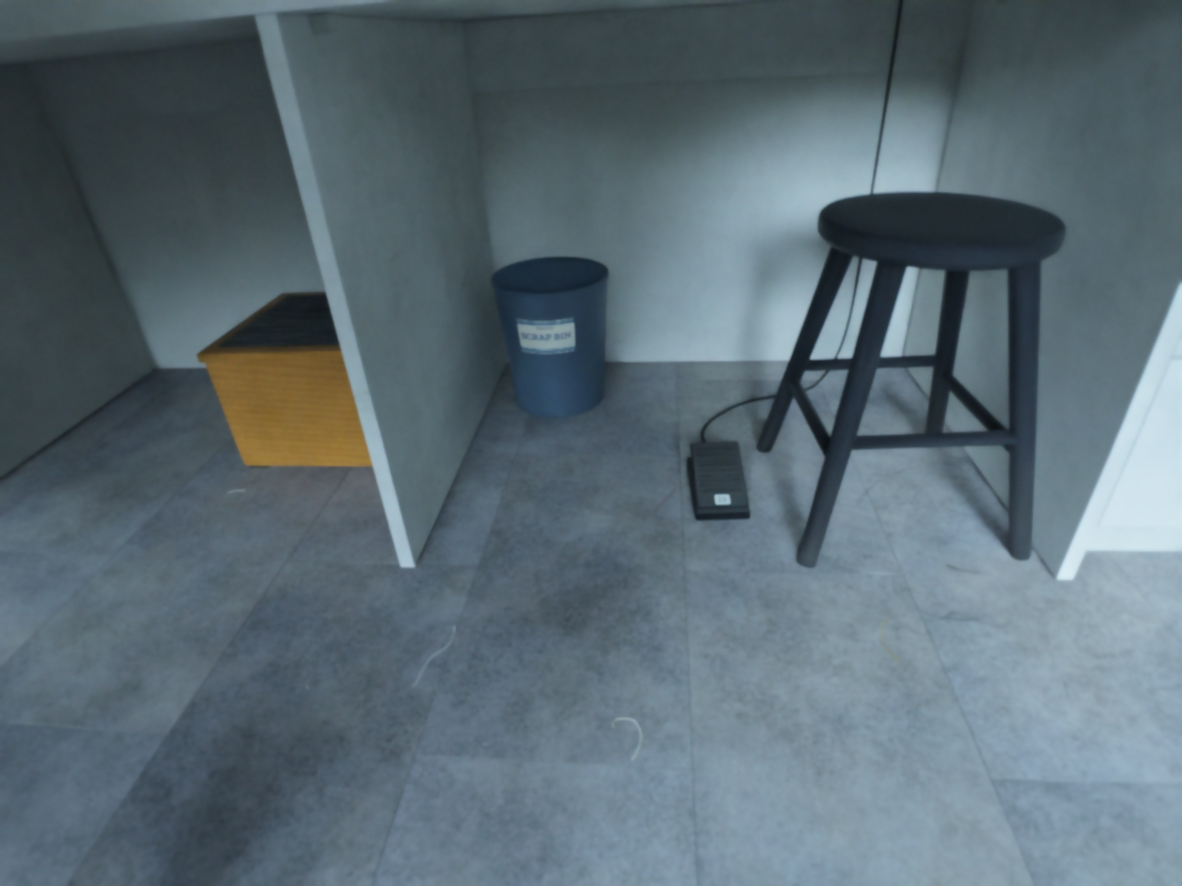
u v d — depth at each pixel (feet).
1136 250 2.396
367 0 1.955
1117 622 2.696
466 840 2.108
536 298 3.918
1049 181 2.949
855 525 3.326
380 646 2.823
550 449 4.096
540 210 4.552
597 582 3.086
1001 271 3.393
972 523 3.285
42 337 4.437
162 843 2.135
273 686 2.668
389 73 2.880
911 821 2.075
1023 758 2.226
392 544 3.400
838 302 4.703
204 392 5.077
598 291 4.075
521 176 4.442
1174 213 2.204
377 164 2.770
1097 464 2.630
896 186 4.256
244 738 2.466
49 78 4.282
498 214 4.592
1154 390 2.393
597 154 4.324
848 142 4.145
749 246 4.552
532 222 4.601
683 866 2.006
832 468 2.884
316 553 3.369
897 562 3.088
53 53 3.275
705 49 3.886
